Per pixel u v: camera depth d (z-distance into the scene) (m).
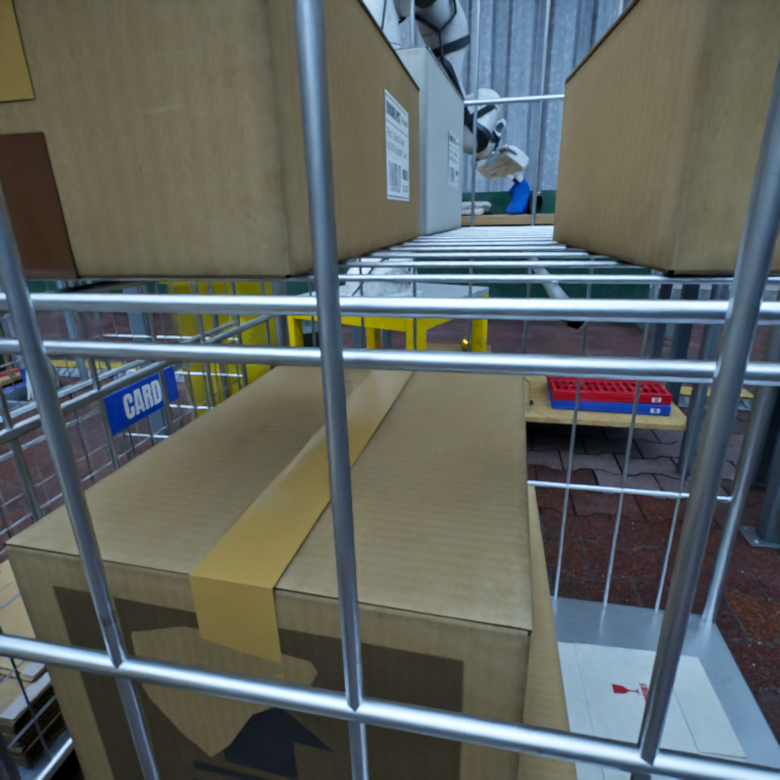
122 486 0.340
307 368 0.596
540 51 1.837
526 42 1.824
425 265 0.224
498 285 3.808
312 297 0.135
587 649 0.822
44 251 0.182
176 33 0.148
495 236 0.449
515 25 1.813
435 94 0.468
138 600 0.270
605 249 0.222
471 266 0.220
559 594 1.173
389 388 0.517
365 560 0.263
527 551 0.267
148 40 0.150
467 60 1.891
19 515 1.535
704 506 0.113
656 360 0.123
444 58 1.180
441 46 1.140
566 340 3.456
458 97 0.594
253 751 0.291
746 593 1.164
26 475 0.391
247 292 4.223
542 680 0.468
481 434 0.408
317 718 0.268
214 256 0.170
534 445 1.918
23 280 0.132
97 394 0.456
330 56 0.195
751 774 0.138
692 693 0.742
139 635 0.279
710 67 0.137
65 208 0.175
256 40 0.145
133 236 0.173
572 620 0.888
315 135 0.102
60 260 0.182
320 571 0.255
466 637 0.225
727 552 0.823
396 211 0.334
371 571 0.255
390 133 0.303
